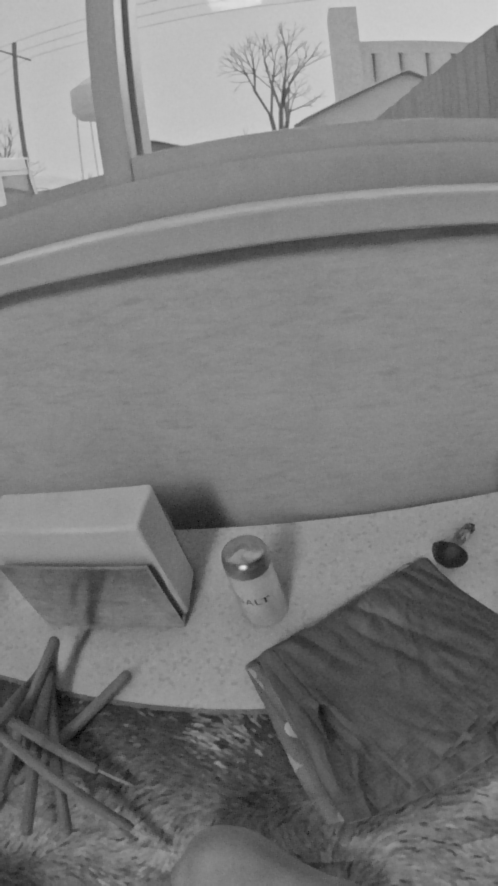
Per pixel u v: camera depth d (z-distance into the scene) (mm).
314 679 235
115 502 281
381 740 196
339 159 442
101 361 352
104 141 414
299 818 156
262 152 441
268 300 342
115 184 438
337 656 257
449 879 106
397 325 360
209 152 435
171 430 388
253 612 292
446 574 335
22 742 173
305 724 205
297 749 198
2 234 432
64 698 221
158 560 278
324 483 429
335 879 106
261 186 448
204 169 434
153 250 295
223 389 373
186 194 443
